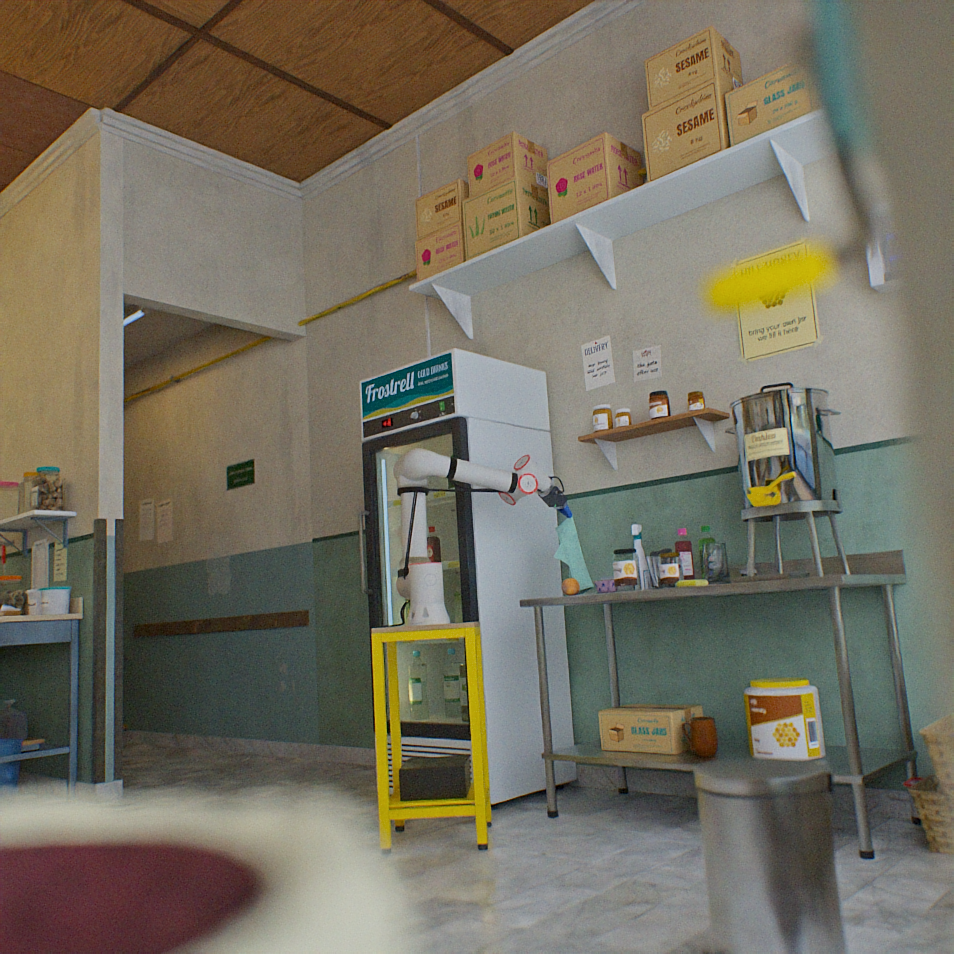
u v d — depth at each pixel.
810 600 3.142
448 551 4.149
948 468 0.295
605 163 3.554
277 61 4.238
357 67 4.319
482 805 2.809
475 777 2.823
